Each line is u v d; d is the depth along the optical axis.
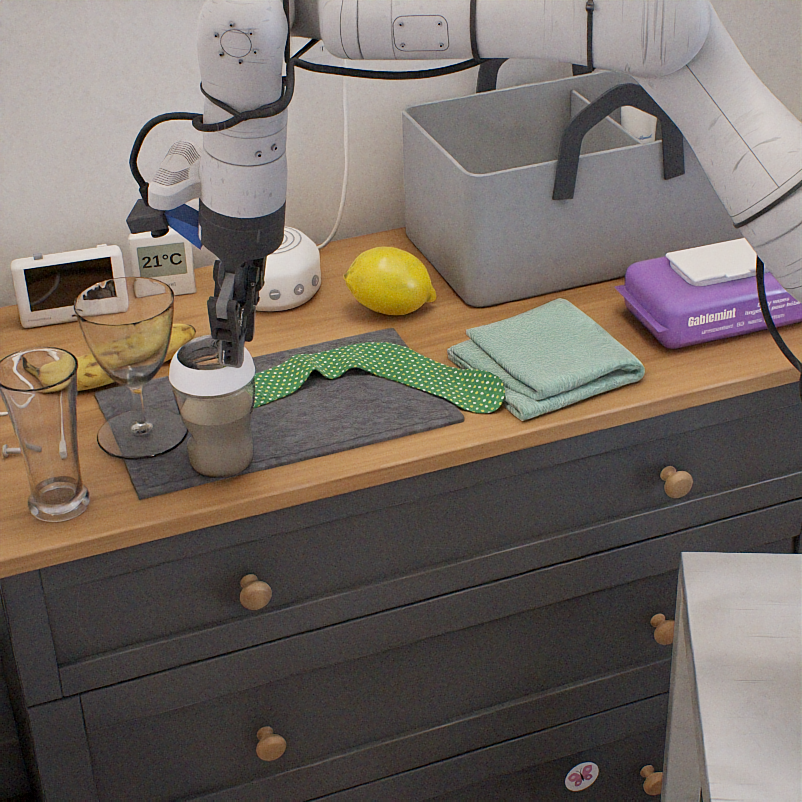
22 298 1.793
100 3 1.745
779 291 1.730
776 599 1.574
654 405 1.655
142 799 1.699
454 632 1.742
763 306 1.362
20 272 1.776
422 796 1.843
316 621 1.652
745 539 1.823
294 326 1.803
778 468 1.796
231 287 1.395
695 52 1.206
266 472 1.564
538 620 1.779
